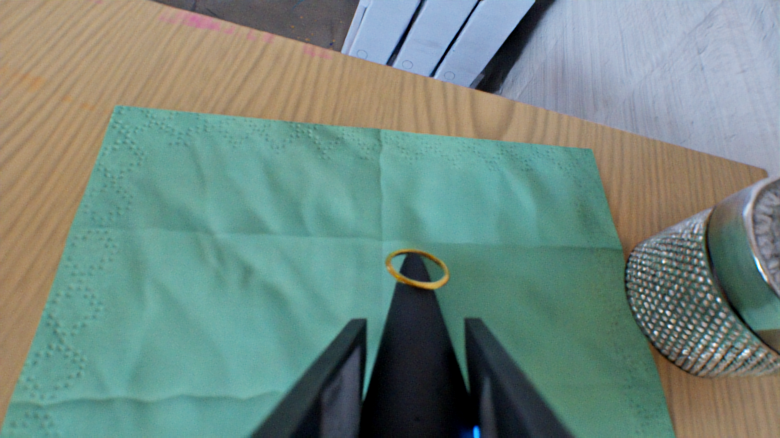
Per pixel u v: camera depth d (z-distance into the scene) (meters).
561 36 0.525
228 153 0.141
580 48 0.455
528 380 0.061
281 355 0.117
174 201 0.130
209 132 0.143
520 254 0.146
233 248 0.127
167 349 0.112
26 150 0.129
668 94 0.294
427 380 0.096
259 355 0.116
